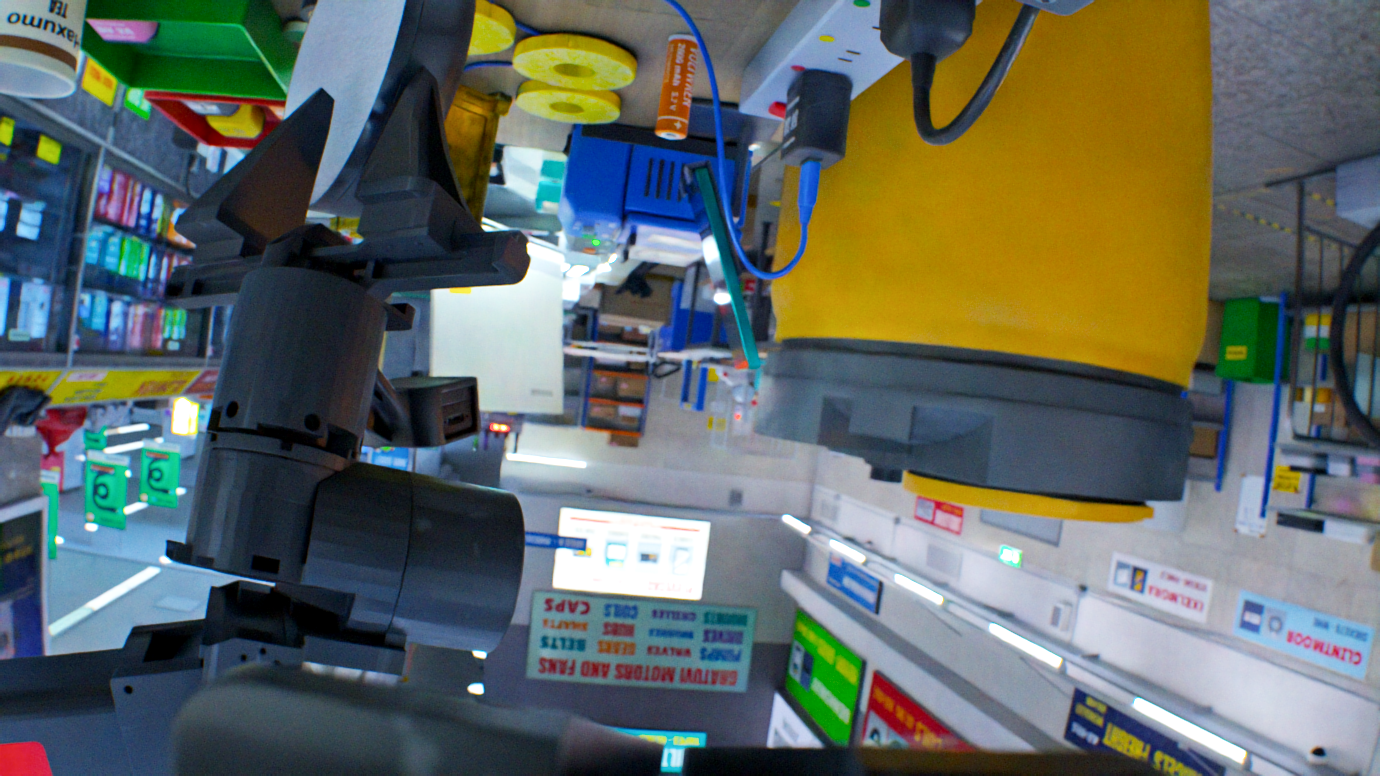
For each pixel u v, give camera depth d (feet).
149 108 8.060
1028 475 4.779
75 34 1.247
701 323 27.366
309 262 0.986
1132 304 4.811
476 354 3.652
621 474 47.387
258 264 1.013
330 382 0.939
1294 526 15.604
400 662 0.959
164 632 0.951
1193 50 5.038
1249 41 6.419
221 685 0.183
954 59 4.928
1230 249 13.766
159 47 1.828
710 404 48.190
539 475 46.542
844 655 41.342
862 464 43.086
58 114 6.187
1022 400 4.807
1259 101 7.585
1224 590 19.021
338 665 0.927
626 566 47.410
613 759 0.263
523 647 46.663
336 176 1.153
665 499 47.896
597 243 2.912
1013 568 28.757
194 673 0.828
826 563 46.052
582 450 46.940
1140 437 4.884
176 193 9.555
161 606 34.660
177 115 2.176
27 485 9.471
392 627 0.953
